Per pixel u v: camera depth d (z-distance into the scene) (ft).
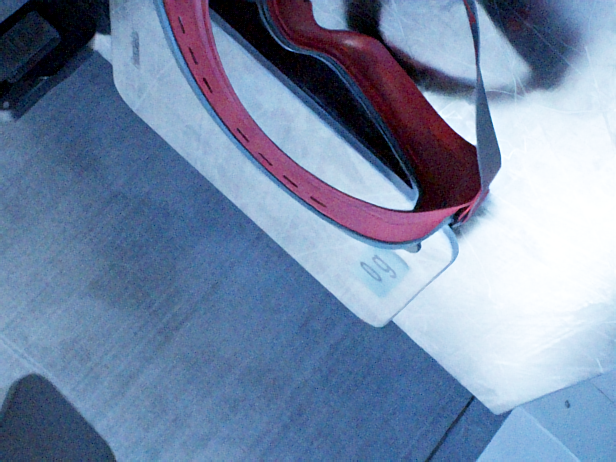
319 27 1.163
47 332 2.575
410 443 2.648
